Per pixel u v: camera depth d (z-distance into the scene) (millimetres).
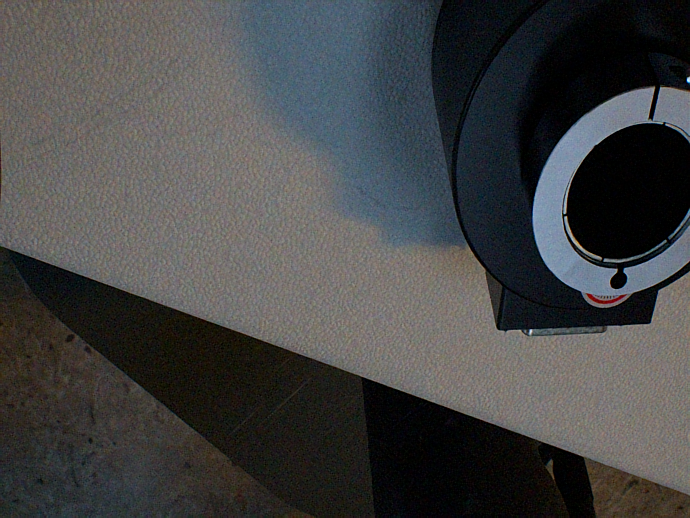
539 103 239
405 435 549
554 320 283
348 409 820
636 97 225
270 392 803
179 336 765
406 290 313
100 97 269
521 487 524
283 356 784
